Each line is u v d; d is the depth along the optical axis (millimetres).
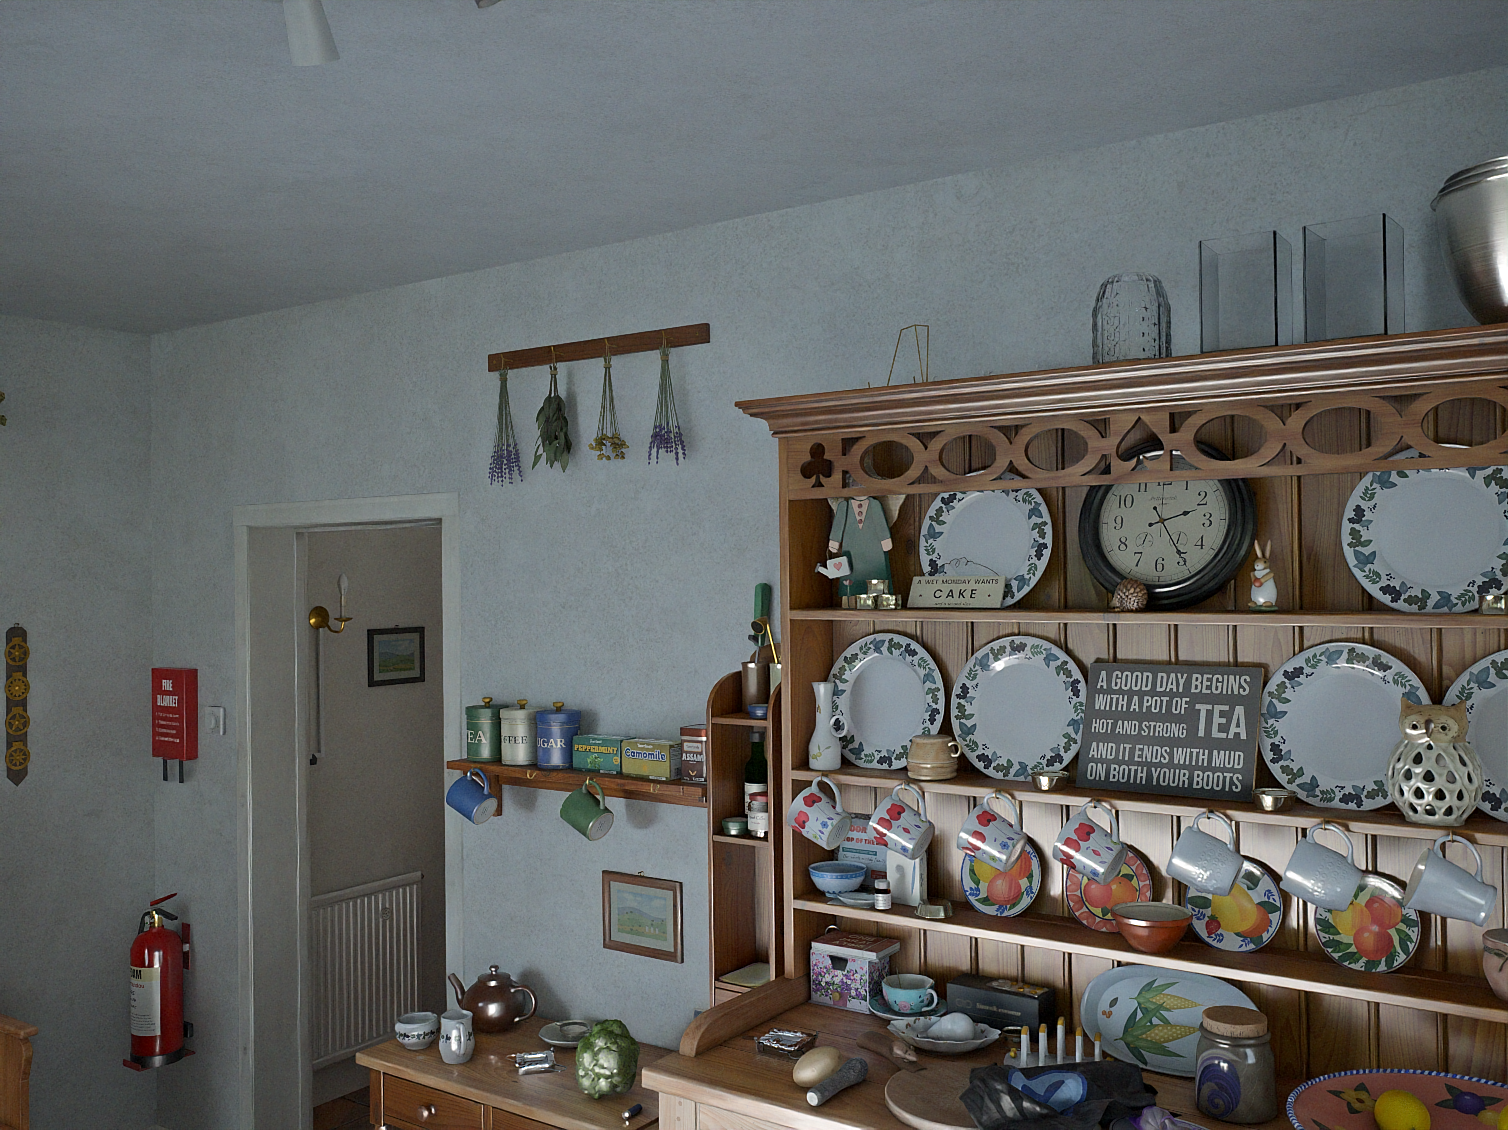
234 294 3613
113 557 4102
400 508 3518
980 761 2477
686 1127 2259
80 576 4017
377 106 2181
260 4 1786
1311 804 2141
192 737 4044
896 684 2622
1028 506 2455
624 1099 2711
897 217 2670
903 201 2662
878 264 2696
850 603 2611
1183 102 2204
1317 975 2068
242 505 3922
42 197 2677
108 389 4096
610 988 3108
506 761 3124
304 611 4053
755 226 2869
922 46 1956
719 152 2441
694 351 2964
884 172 2574
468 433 3382
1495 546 2018
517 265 3279
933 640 2590
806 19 1854
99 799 4056
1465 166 2089
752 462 2874
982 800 2531
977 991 2447
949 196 2603
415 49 1944
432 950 5114
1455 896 1887
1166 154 2359
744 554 2885
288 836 4008
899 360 2669
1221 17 1865
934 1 1802
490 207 2789
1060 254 2473
